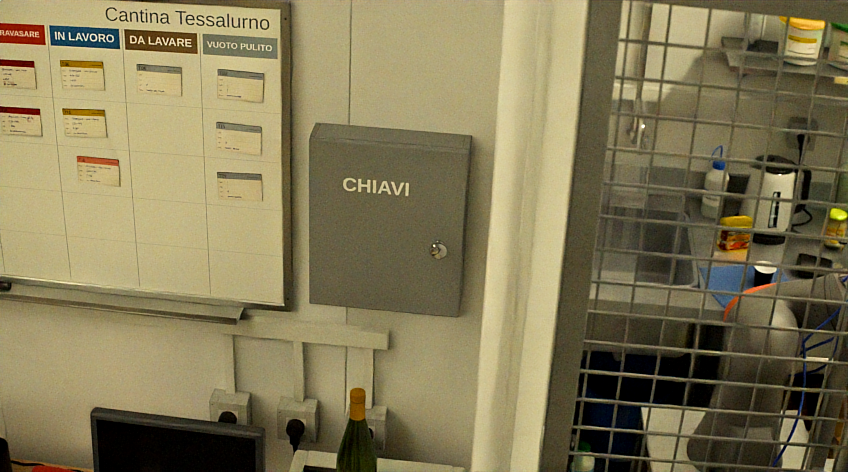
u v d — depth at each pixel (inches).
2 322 109.25
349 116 96.16
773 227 142.01
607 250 68.37
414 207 95.67
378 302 100.09
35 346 110.08
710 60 143.89
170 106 96.67
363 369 107.09
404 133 95.33
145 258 103.62
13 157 100.41
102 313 106.37
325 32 92.92
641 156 150.73
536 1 61.46
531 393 72.66
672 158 150.39
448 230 96.29
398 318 104.23
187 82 95.54
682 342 137.95
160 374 109.87
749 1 60.47
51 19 94.16
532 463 75.12
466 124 95.25
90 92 96.82
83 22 94.01
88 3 93.22
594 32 61.89
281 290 103.61
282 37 92.76
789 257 140.48
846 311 86.88
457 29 91.69
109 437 99.52
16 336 109.81
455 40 92.12
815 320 112.41
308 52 93.84
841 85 143.32
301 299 104.40
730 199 151.30
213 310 104.16
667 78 145.59
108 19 93.69
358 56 93.56
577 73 63.03
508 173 66.13
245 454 98.64
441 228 96.28
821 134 63.69
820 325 110.66
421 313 100.13
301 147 97.70
